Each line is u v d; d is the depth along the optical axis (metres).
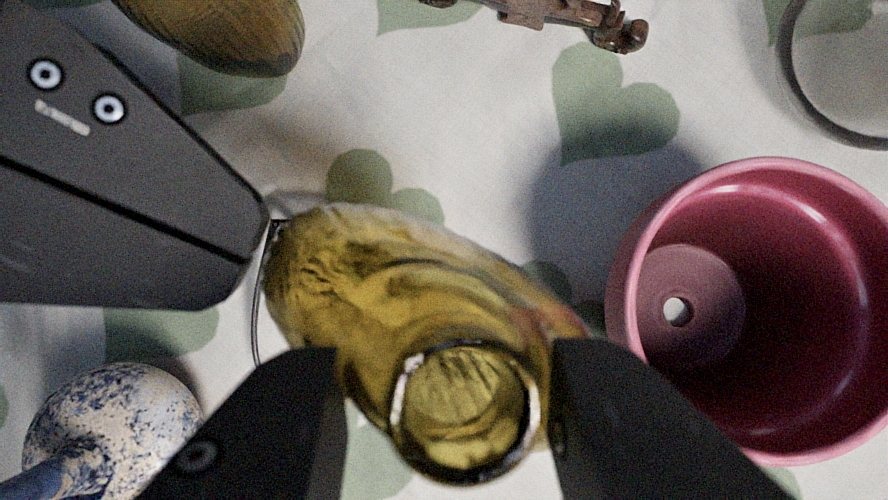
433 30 0.409
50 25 0.133
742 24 0.406
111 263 0.140
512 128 0.401
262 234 0.163
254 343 0.358
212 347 0.389
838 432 0.263
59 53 0.134
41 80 0.133
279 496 0.083
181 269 0.143
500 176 0.398
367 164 0.400
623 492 0.083
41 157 0.135
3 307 0.394
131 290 0.141
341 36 0.410
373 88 0.406
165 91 0.408
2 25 0.131
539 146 0.400
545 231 0.394
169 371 0.388
